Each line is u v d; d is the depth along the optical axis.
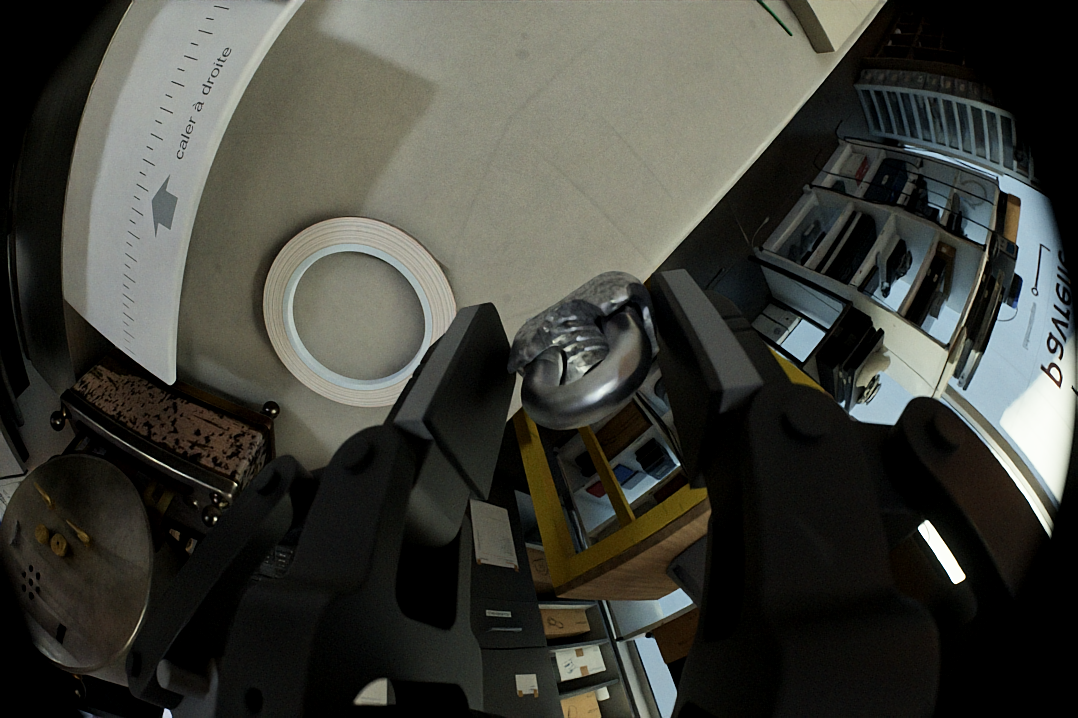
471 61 0.095
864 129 0.765
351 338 0.156
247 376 0.154
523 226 0.142
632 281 0.058
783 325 1.197
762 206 1.024
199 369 0.142
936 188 0.411
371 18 0.073
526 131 0.117
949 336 0.482
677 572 0.405
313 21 0.065
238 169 0.095
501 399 0.067
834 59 0.081
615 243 0.153
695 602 0.369
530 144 0.121
